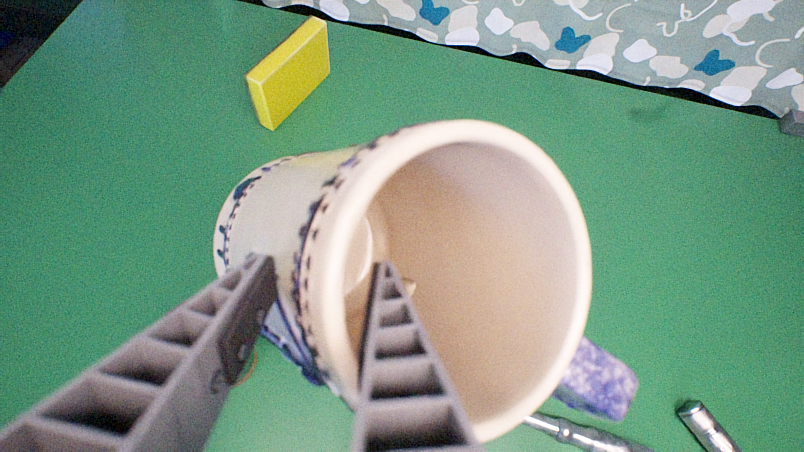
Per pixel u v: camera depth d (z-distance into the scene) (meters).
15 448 0.061
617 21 0.622
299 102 0.619
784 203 0.605
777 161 0.640
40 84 0.607
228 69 0.646
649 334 0.501
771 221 0.589
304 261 0.096
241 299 0.095
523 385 0.117
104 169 0.551
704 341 0.502
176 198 0.539
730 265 0.552
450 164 0.141
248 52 0.666
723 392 0.477
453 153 0.127
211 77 0.636
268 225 0.138
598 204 0.581
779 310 0.528
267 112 0.564
